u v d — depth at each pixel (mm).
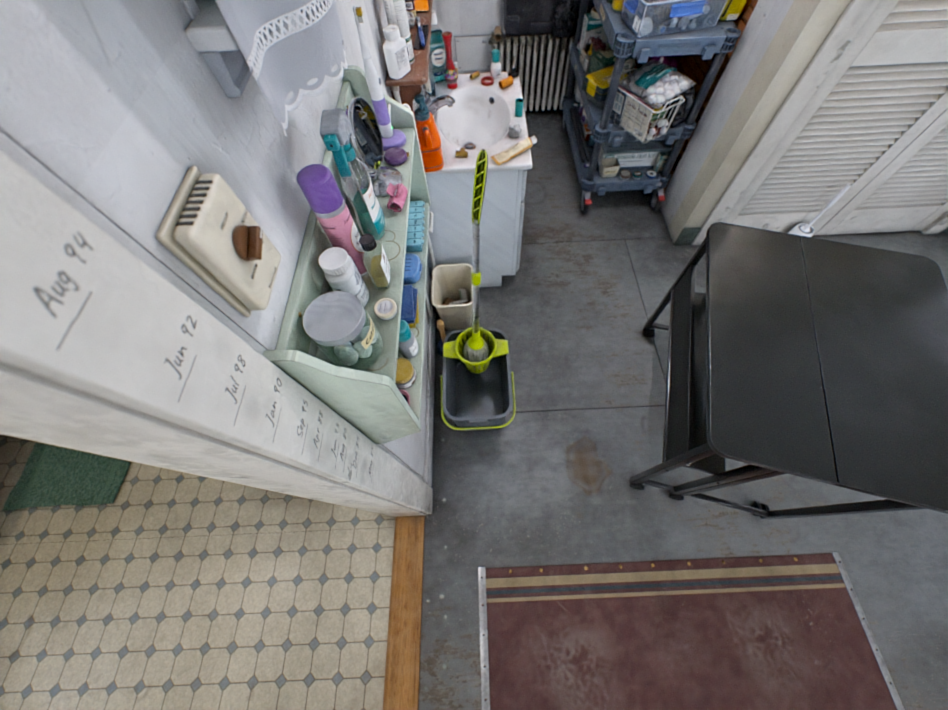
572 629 1369
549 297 2064
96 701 1313
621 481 1607
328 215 557
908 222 2141
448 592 1436
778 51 1393
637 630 1363
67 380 239
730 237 1264
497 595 1424
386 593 1440
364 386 548
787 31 1349
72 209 238
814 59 1356
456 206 1592
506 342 1616
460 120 1710
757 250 1234
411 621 1393
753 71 1522
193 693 1316
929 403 980
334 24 452
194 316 334
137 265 281
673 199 2197
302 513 1581
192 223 328
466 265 1832
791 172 1826
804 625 1357
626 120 1845
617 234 2267
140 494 1634
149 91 322
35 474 1679
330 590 1449
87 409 274
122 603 1447
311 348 597
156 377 293
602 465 1640
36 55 240
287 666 1344
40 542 1555
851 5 1216
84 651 1380
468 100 1696
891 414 969
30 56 236
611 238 2253
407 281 937
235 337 388
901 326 1088
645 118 1741
